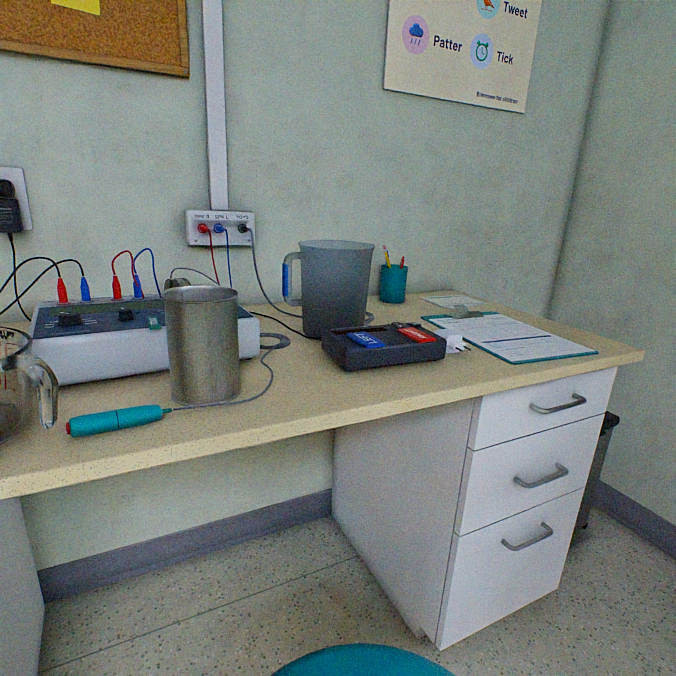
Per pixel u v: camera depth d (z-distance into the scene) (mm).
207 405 588
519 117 1336
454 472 881
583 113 1451
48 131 839
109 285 969
